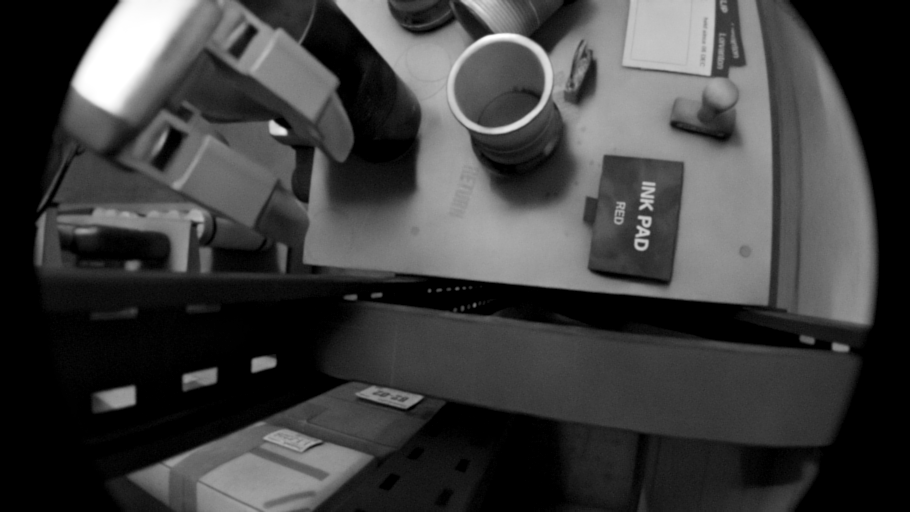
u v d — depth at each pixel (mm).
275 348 252
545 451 1174
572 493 1139
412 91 424
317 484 333
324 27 242
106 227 798
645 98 351
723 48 326
